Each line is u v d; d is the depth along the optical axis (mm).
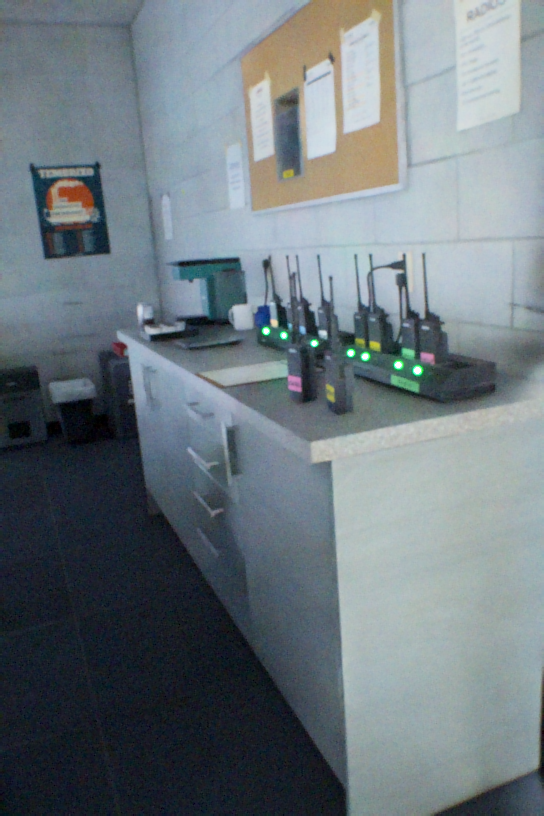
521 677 1500
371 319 1671
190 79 3510
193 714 1867
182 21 3482
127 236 4832
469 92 1558
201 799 1573
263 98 2634
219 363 2020
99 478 3895
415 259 1878
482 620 1418
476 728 1479
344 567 1256
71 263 4726
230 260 2961
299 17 2252
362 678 1327
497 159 1514
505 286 1558
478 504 1348
